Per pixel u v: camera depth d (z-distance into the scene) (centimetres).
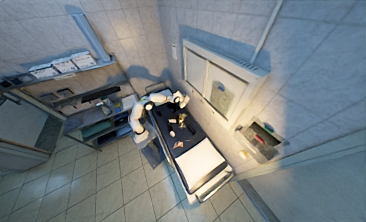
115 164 199.0
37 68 110.8
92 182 181.2
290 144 58.9
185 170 110.6
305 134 50.8
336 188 60.8
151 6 136.9
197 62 95.7
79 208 159.2
